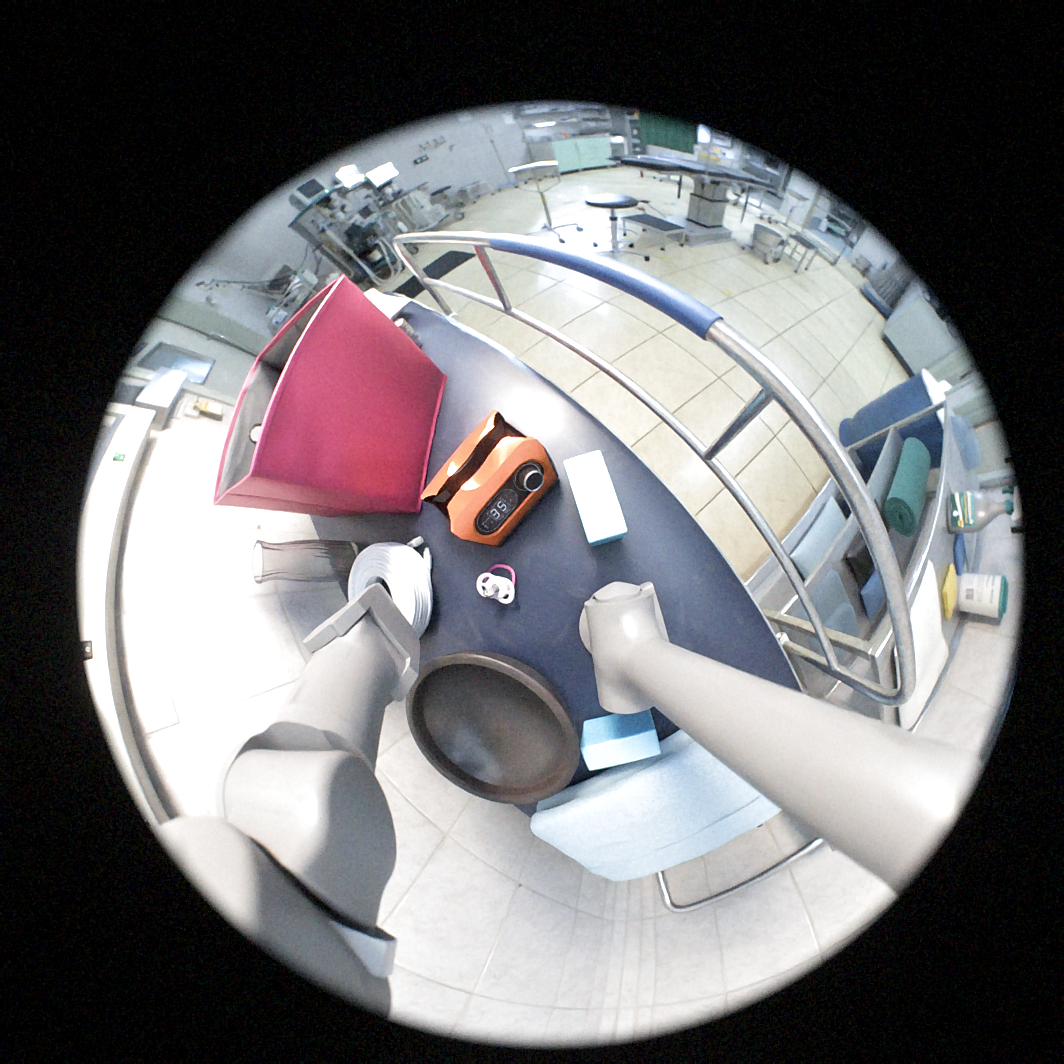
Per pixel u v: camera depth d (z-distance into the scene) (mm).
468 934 144
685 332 969
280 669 300
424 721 337
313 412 168
